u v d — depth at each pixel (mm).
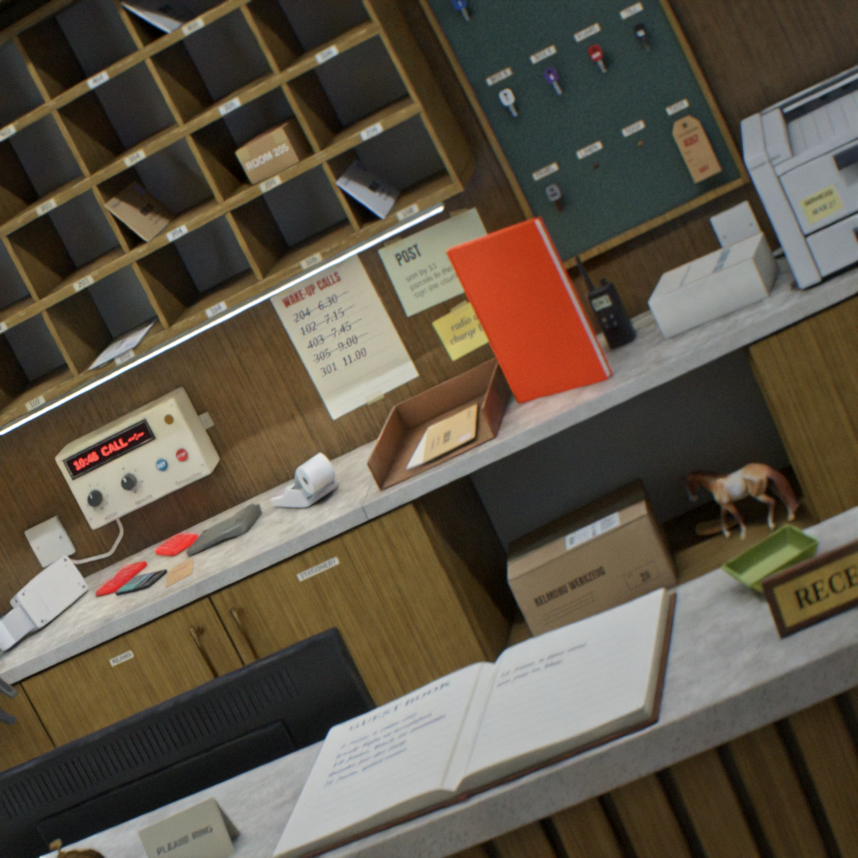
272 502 4279
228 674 2384
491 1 3922
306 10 4051
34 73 4001
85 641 4209
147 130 4239
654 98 3892
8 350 4481
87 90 3981
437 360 4236
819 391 3593
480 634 3981
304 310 4283
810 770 1861
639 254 4029
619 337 3925
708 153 3872
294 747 2374
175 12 4023
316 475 4064
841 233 3504
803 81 3800
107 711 4259
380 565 3973
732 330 3613
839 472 3633
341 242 3942
